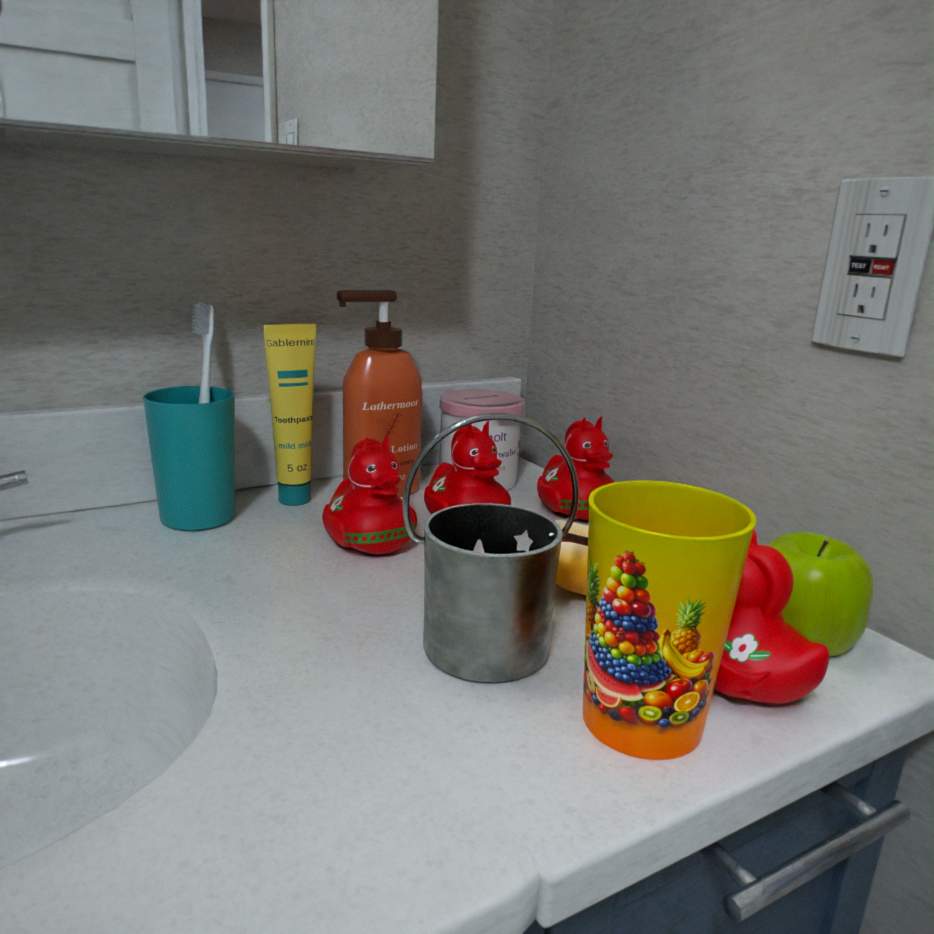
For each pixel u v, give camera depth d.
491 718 0.409
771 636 0.422
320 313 0.741
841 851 0.395
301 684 0.431
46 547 0.589
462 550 0.416
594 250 0.759
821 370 0.558
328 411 0.753
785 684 0.409
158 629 0.531
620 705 0.378
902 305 0.496
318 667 0.448
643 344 0.715
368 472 0.579
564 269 0.804
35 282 0.614
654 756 0.381
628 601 0.357
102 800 0.518
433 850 0.321
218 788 0.350
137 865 0.307
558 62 0.774
